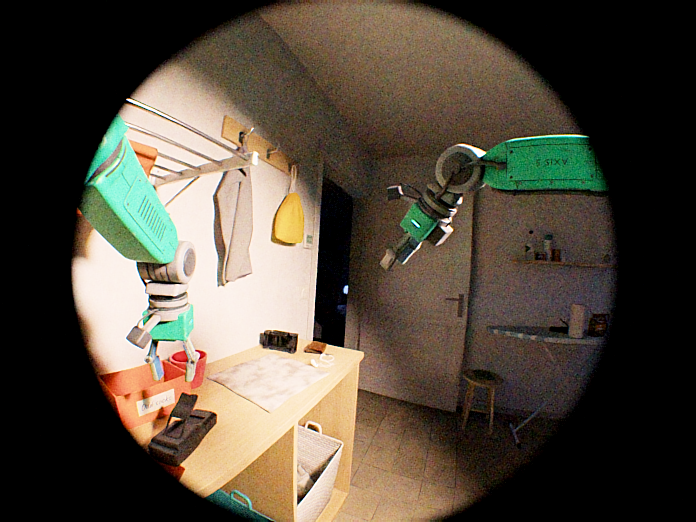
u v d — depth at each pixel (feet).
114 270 1.853
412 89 4.684
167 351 2.337
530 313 6.341
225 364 2.832
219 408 1.933
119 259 1.891
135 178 0.735
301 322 4.738
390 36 3.412
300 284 4.630
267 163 3.596
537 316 6.261
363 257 8.130
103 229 0.737
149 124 1.988
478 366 6.846
